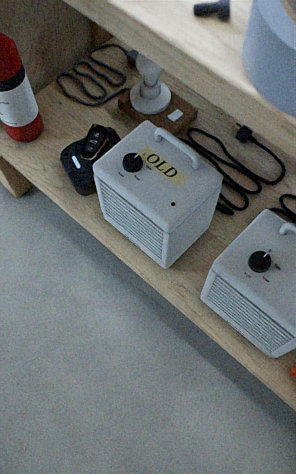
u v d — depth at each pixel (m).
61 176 0.939
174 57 0.292
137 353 1.087
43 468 0.988
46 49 0.987
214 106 1.011
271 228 0.664
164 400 1.044
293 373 0.756
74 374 1.068
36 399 1.045
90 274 1.168
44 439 1.011
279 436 1.013
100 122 0.994
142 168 0.706
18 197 1.255
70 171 0.895
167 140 0.727
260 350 0.794
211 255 0.867
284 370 0.781
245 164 0.949
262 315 0.655
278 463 0.991
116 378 1.064
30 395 1.049
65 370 1.071
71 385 1.058
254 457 0.996
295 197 0.910
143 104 0.955
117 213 0.809
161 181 0.697
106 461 0.993
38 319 1.121
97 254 1.190
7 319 1.121
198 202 0.689
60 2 0.928
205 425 1.022
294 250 0.650
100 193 0.784
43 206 1.248
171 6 0.294
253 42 0.250
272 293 0.624
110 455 0.998
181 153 0.717
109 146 0.906
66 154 0.915
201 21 0.289
